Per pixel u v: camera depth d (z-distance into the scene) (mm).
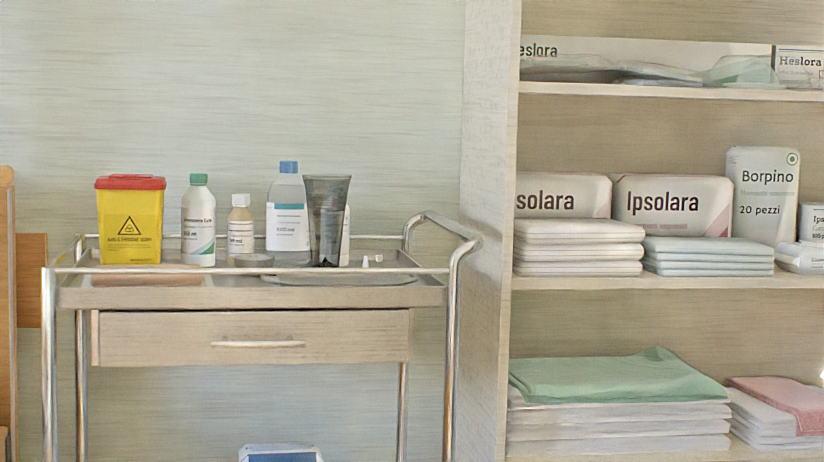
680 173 2261
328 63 2140
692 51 2171
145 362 1626
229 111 2116
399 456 2152
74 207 2085
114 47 2064
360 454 2243
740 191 2207
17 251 2061
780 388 2245
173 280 1684
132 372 2140
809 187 2338
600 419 2035
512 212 1884
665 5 2234
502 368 1914
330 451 2231
